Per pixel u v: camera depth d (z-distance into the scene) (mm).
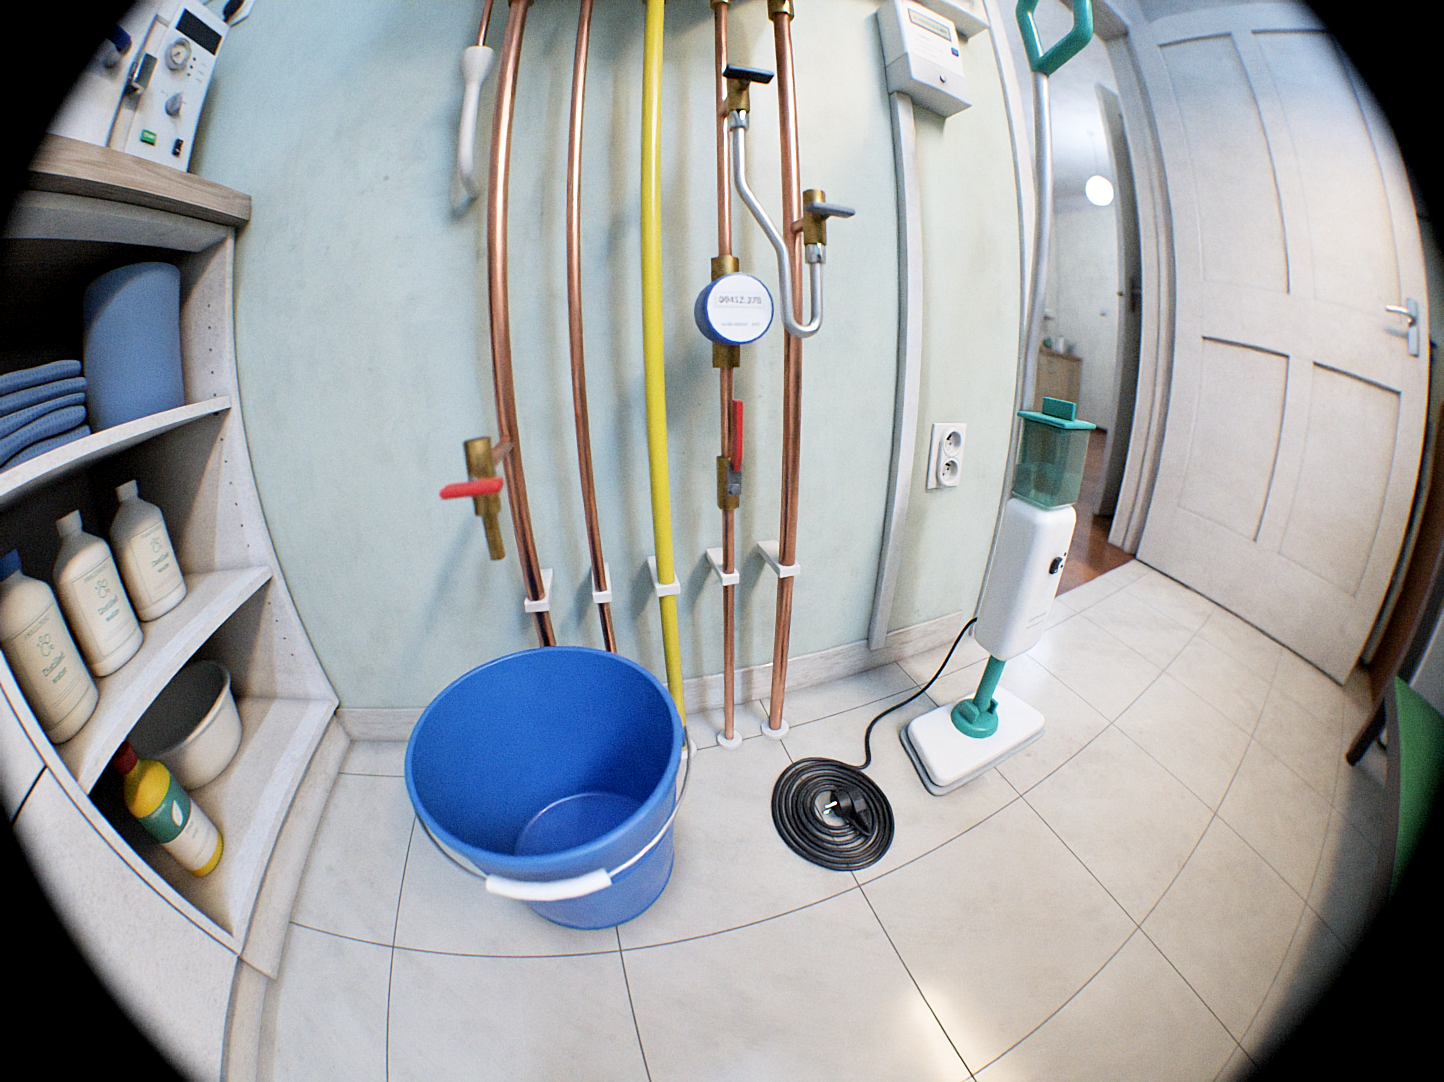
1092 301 3876
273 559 421
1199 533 861
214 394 314
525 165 388
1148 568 1062
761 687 740
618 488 562
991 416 698
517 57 269
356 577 489
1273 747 303
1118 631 798
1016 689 699
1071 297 4175
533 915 358
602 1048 212
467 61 257
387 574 504
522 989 262
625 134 406
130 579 201
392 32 233
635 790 531
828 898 395
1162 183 688
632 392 526
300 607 470
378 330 404
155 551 243
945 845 438
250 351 338
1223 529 767
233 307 304
